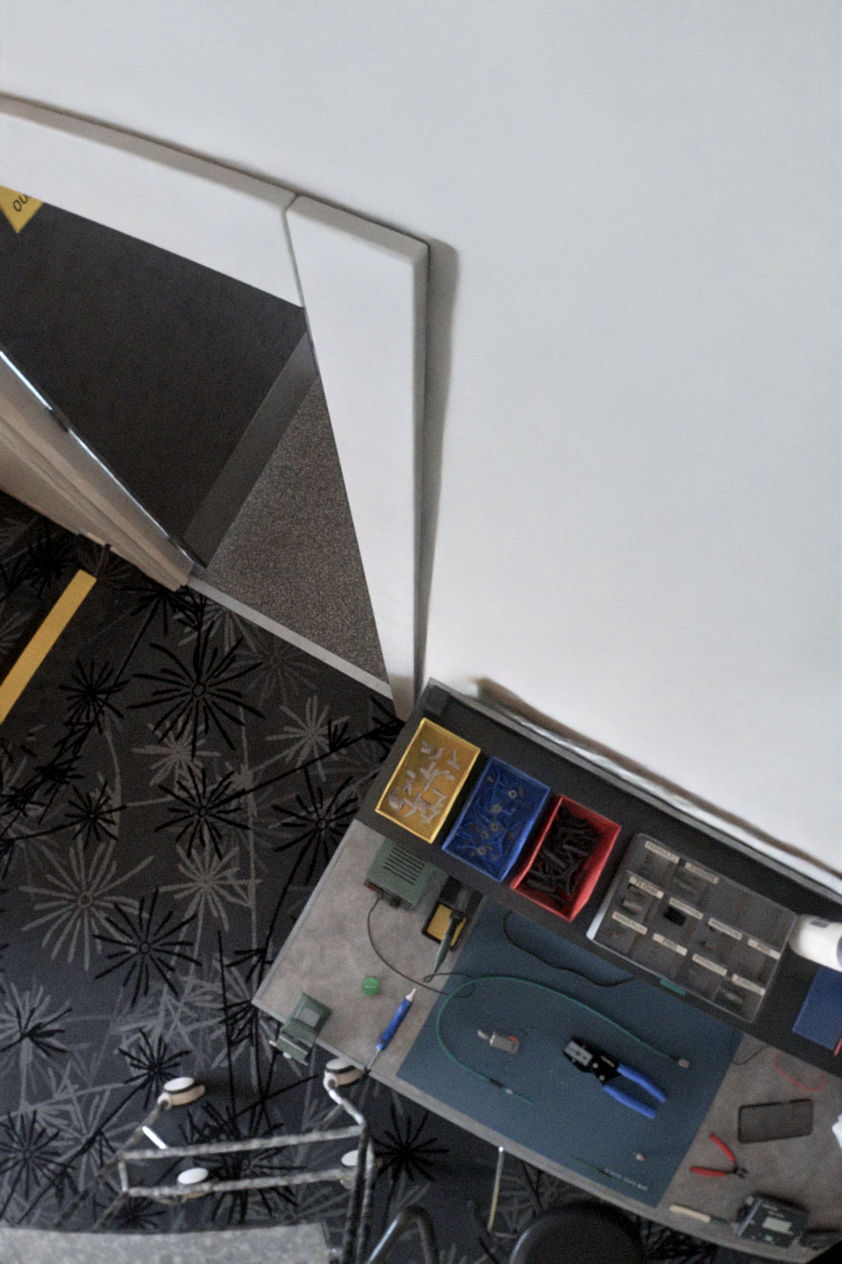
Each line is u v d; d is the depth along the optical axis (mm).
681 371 283
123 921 2167
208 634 2451
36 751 2339
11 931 2158
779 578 382
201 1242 1148
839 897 987
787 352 244
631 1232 1364
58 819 2268
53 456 1556
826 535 325
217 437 2181
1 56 306
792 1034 960
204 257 366
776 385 261
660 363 285
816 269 208
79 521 2197
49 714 2377
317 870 2206
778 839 1009
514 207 252
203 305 1794
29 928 2161
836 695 473
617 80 187
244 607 2477
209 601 2488
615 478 382
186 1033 2060
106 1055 2039
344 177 281
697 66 171
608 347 293
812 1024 960
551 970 1319
